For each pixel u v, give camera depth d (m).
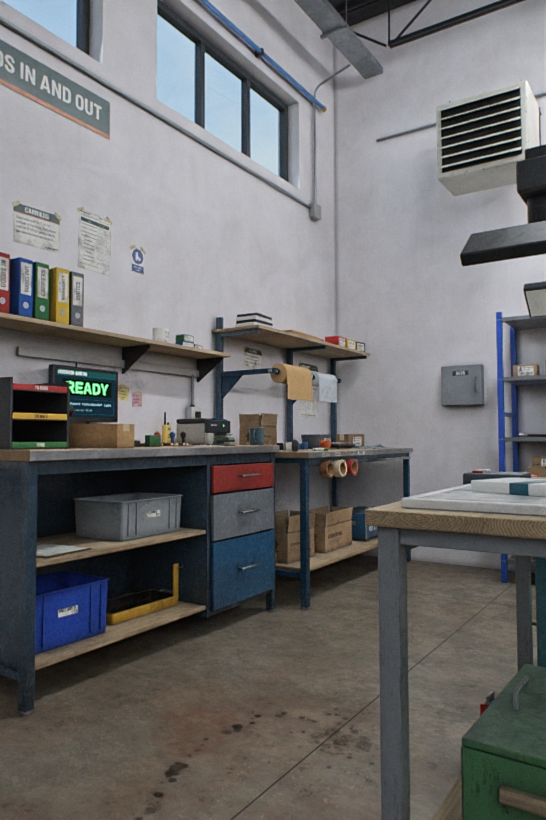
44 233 2.969
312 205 5.076
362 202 5.340
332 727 2.107
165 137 3.692
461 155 4.258
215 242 4.059
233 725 2.122
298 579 4.320
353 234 5.375
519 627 2.000
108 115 3.321
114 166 3.351
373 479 5.190
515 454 4.555
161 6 3.845
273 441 4.014
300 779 1.787
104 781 1.780
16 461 2.287
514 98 4.065
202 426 3.464
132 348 3.315
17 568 2.292
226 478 3.168
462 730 2.082
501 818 1.101
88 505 2.822
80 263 3.142
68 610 2.478
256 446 3.388
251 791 1.727
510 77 4.715
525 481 1.246
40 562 2.283
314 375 4.179
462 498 1.141
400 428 5.080
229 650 2.877
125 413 3.365
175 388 3.700
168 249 3.685
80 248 3.145
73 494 3.029
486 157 4.166
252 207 4.422
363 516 4.544
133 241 3.452
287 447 4.303
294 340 4.309
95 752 1.945
